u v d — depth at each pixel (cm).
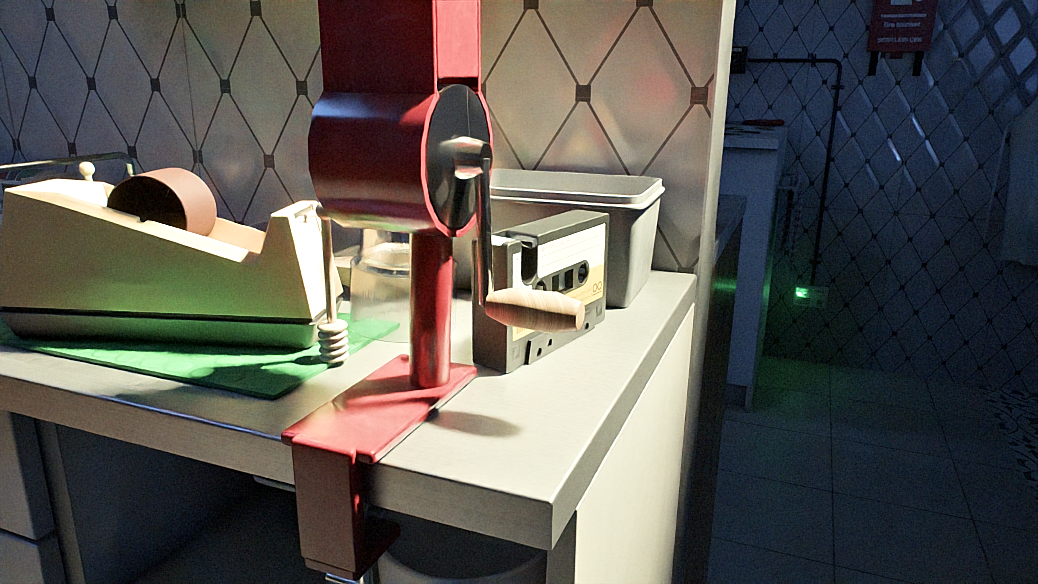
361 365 50.5
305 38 84.8
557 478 36.6
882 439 224.5
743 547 172.5
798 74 260.4
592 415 43.4
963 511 187.6
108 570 60.9
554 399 45.5
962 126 245.8
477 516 36.6
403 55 37.6
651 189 64.1
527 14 74.3
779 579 161.6
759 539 175.5
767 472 205.2
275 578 63.6
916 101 248.9
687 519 90.8
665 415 65.3
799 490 196.4
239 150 92.7
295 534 69.7
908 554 170.5
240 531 70.1
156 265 50.9
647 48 70.7
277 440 40.6
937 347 266.8
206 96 92.4
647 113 72.3
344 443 38.0
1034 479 202.9
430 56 37.0
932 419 238.0
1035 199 233.6
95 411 45.9
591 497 42.0
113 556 61.2
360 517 38.6
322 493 38.6
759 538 175.9
